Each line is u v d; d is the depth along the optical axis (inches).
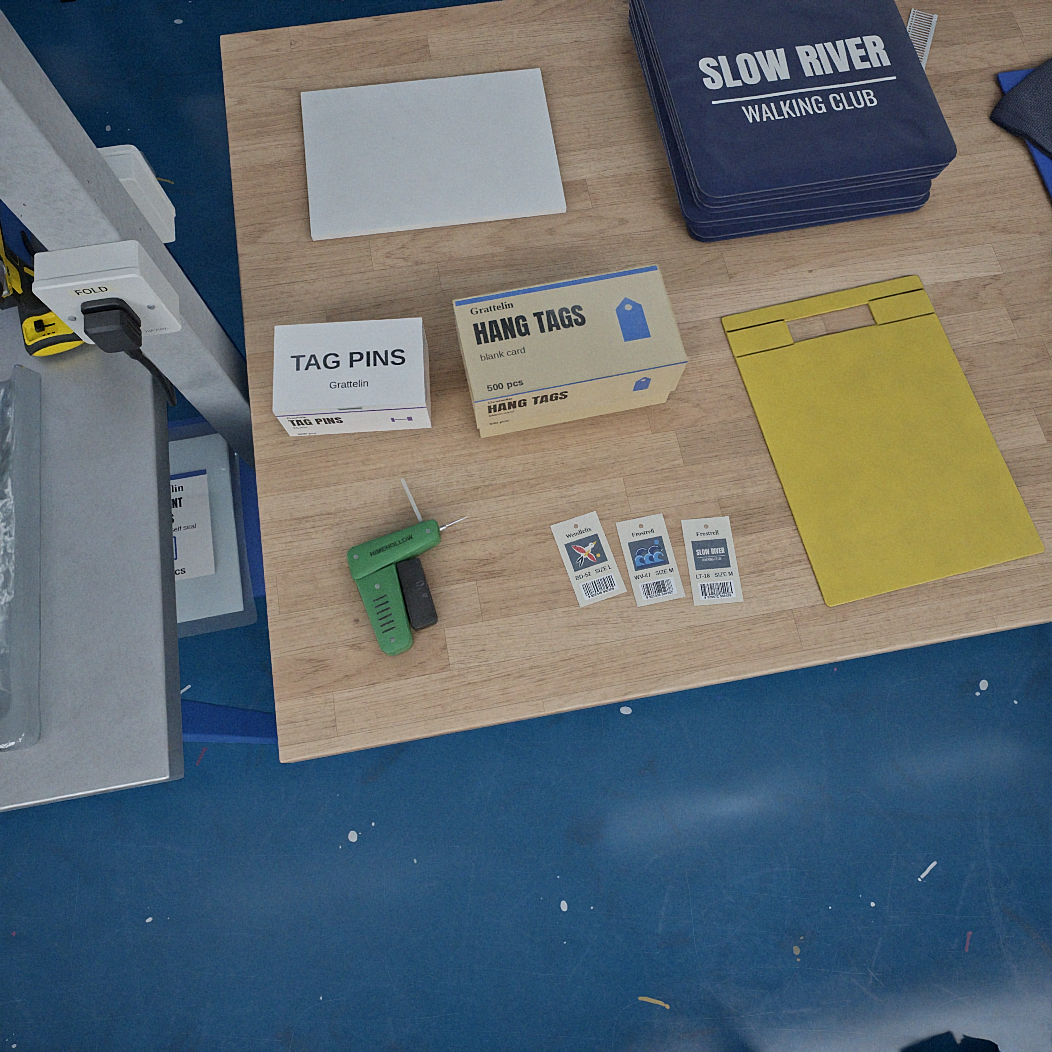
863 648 29.52
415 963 54.77
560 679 29.02
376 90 36.68
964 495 31.29
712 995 54.44
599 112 36.91
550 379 28.51
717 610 29.88
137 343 25.52
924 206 35.58
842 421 32.19
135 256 24.12
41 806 57.48
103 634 30.05
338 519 30.74
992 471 31.62
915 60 33.70
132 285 24.26
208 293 70.56
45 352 32.86
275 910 55.64
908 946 55.53
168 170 74.50
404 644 28.35
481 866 56.70
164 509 32.32
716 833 57.59
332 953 54.88
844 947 55.46
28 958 54.52
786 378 32.74
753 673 29.20
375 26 38.30
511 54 37.89
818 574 30.23
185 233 72.43
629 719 59.94
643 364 28.75
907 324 33.59
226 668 60.65
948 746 59.67
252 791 58.00
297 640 29.31
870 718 60.21
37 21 79.76
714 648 29.44
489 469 31.46
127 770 28.59
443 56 37.79
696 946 55.34
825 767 59.09
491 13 38.65
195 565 55.33
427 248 34.53
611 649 29.37
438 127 36.09
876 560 30.43
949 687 61.00
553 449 31.76
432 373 32.71
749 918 55.93
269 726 45.27
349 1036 53.39
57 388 33.12
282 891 56.02
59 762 28.64
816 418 32.21
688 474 31.52
